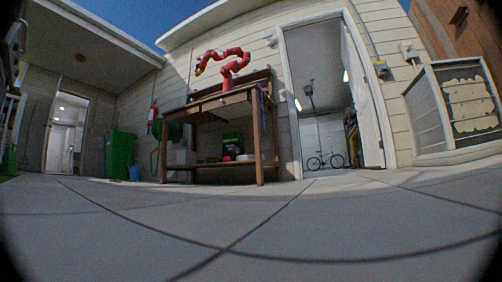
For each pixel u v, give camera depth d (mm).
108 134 2663
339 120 7161
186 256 176
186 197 738
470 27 591
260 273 141
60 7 1324
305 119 7914
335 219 288
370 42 1569
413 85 1079
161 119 2268
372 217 253
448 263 72
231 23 2635
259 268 151
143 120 3257
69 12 1475
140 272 125
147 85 3470
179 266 150
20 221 133
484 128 545
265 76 2072
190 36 2966
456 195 209
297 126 1862
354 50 1819
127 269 124
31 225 139
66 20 1490
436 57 1146
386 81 1480
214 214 412
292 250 187
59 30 1685
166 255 172
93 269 106
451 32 817
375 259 129
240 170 2050
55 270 79
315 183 1125
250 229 286
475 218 107
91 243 159
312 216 334
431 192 293
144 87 3522
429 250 104
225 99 1599
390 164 1351
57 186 667
